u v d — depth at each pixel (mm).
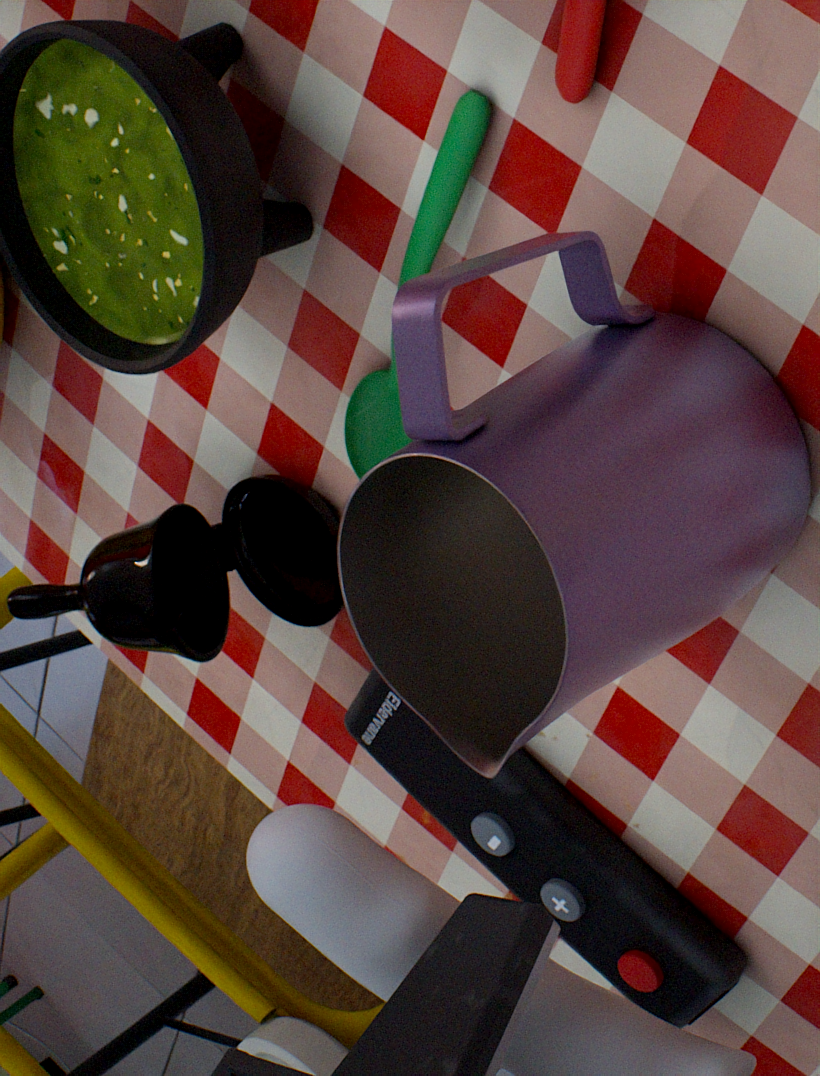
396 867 370
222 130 526
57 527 724
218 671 691
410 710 604
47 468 714
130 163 548
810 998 571
